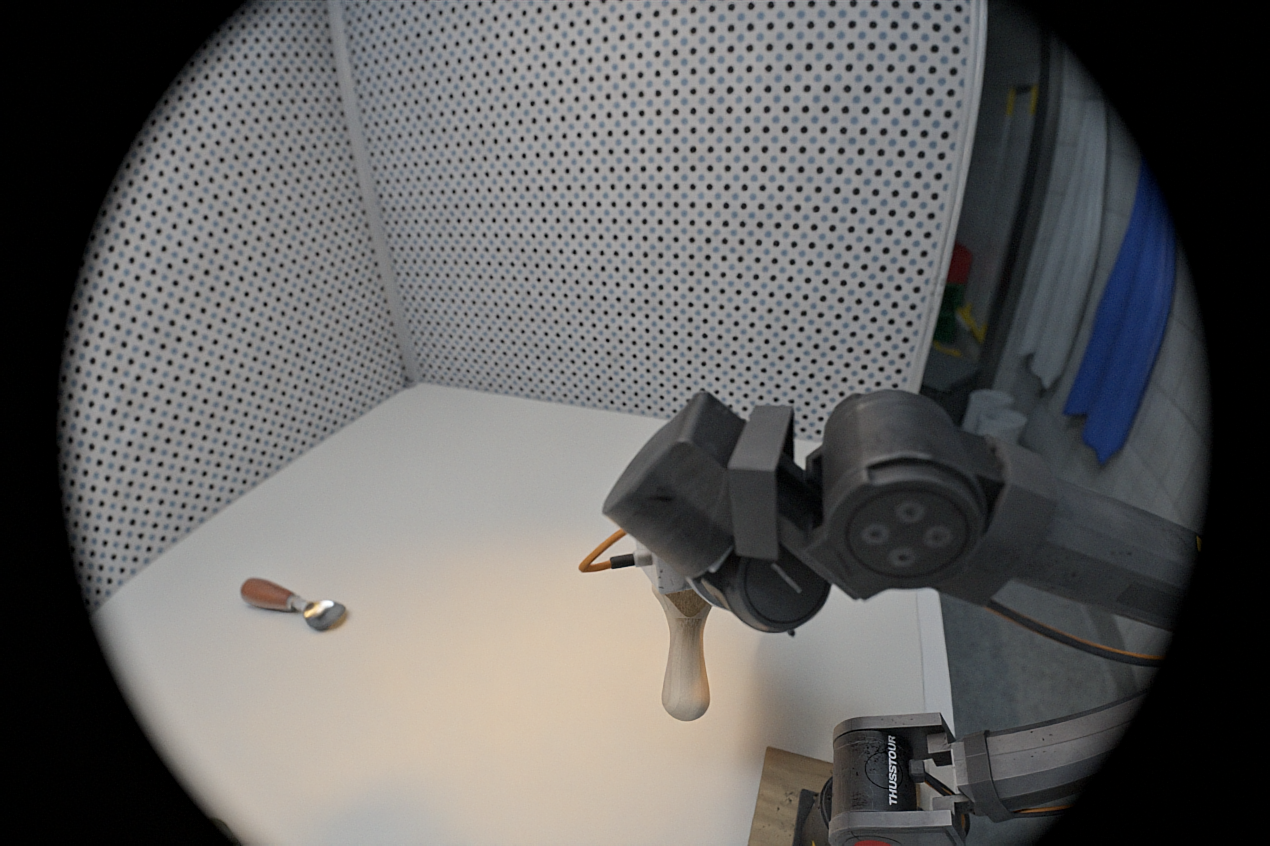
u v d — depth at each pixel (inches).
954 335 131.22
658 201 33.31
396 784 18.02
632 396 41.91
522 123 33.67
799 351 35.08
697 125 30.10
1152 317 47.08
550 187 35.37
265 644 23.55
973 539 6.71
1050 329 71.57
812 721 19.91
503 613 25.40
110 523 25.52
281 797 17.12
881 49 24.72
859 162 28.04
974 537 6.69
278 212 33.62
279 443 36.90
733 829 16.55
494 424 42.21
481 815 17.14
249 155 30.57
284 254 34.76
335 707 20.79
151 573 27.49
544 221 36.85
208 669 22.02
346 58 34.97
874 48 24.82
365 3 32.47
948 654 53.88
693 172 31.62
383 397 46.51
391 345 46.45
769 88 27.71
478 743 19.59
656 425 41.10
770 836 15.92
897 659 22.08
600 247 36.37
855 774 12.64
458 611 25.56
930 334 30.68
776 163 29.68
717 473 8.02
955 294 125.80
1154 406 48.46
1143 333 48.46
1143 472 49.39
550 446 38.92
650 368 39.96
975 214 120.57
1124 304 53.11
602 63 30.01
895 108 25.97
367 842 16.04
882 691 20.79
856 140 27.51
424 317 45.59
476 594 26.52
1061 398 71.48
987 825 37.74
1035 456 7.40
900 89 25.39
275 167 32.61
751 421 8.89
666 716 20.48
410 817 16.96
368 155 39.04
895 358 32.95
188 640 23.42
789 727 19.76
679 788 17.93
